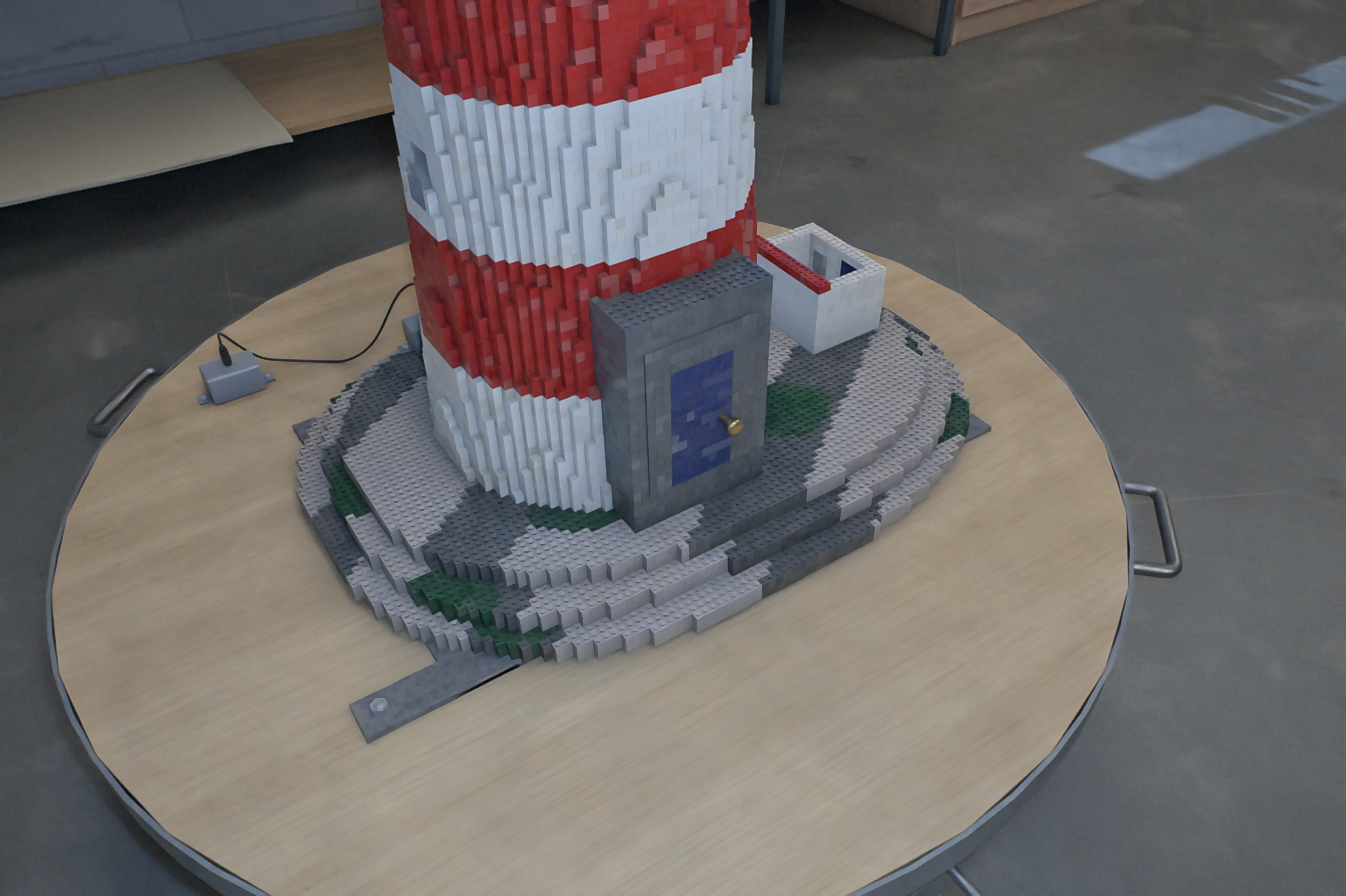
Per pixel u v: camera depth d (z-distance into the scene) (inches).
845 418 42.19
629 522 37.55
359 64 106.65
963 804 31.98
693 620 36.69
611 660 36.29
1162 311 84.46
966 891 32.32
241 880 30.75
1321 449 71.37
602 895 29.95
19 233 96.59
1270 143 107.49
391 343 51.21
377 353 50.58
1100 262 90.39
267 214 99.03
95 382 79.04
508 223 31.89
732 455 38.01
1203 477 69.39
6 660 59.19
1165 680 57.04
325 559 40.17
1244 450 71.39
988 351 50.03
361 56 108.34
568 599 36.04
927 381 45.37
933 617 37.58
